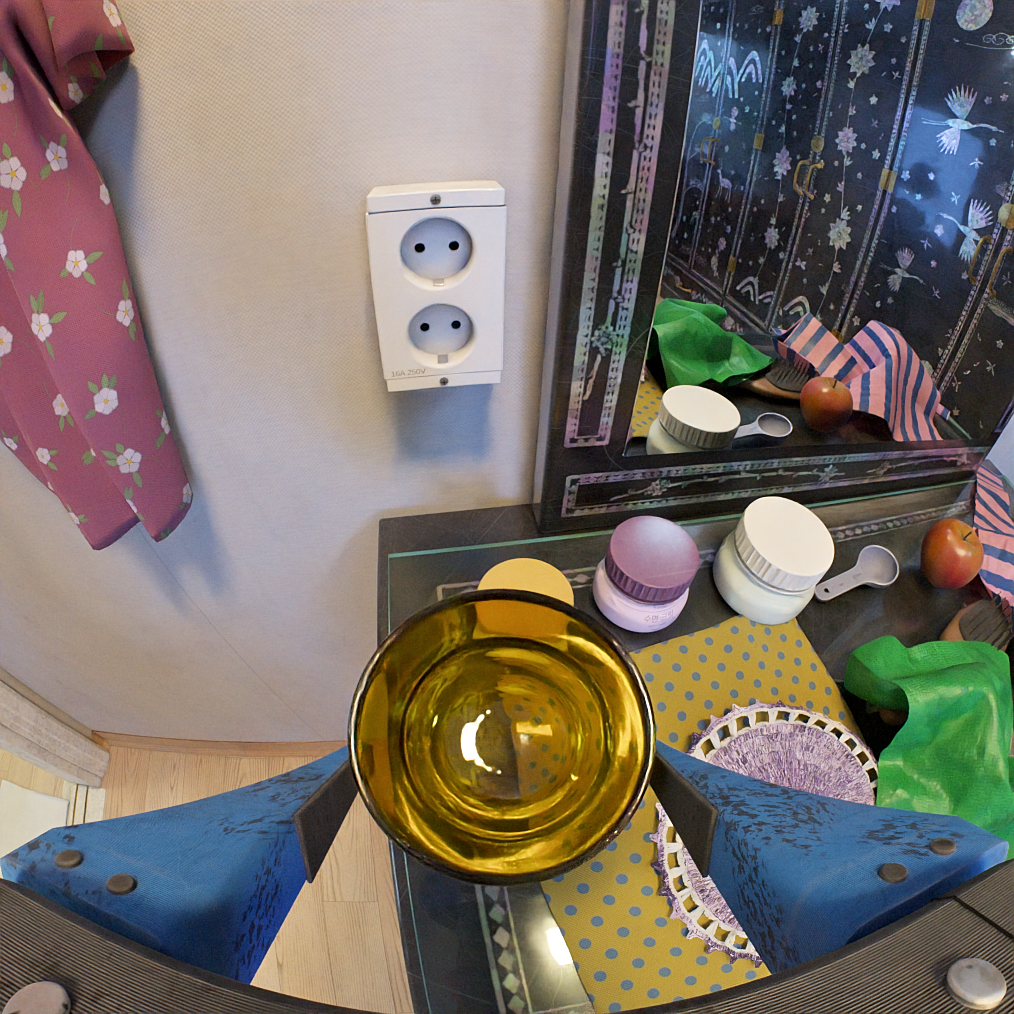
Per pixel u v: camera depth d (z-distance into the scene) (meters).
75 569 0.367
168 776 0.745
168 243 0.202
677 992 0.151
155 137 0.153
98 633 0.456
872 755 0.232
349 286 0.257
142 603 0.429
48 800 0.592
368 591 0.480
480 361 0.274
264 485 0.353
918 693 0.201
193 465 0.321
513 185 0.232
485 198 0.204
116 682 0.557
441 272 0.243
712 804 0.078
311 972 0.522
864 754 0.244
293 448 0.334
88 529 0.257
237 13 0.118
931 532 0.335
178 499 0.293
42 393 0.191
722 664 0.299
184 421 0.292
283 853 0.063
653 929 0.180
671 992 0.152
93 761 0.673
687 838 0.084
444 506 0.410
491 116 0.199
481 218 0.212
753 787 0.081
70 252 0.150
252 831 0.060
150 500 0.267
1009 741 0.208
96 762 0.682
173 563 0.394
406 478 0.379
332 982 0.516
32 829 0.526
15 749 0.478
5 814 0.516
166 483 0.276
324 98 0.171
